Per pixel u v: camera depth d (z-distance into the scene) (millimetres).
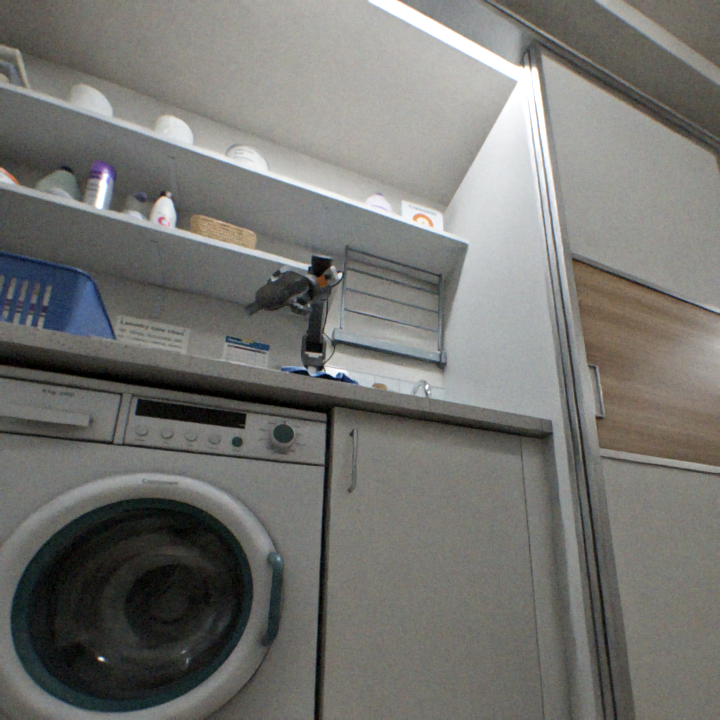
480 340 1646
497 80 1685
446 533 1042
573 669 1055
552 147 1298
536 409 1294
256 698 799
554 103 1384
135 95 1687
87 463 792
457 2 1336
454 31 1404
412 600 964
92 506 742
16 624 667
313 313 1454
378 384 1071
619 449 1065
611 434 1068
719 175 1743
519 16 1412
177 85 1675
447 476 1086
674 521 1076
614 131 1492
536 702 1016
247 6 1459
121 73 1631
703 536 1105
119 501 761
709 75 1596
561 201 1240
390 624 930
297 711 820
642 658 920
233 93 1706
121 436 824
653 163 1543
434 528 1033
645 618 953
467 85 1699
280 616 854
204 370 878
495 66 1614
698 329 1362
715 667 999
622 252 1307
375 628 915
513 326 1450
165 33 1521
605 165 1406
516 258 1474
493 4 1369
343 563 926
